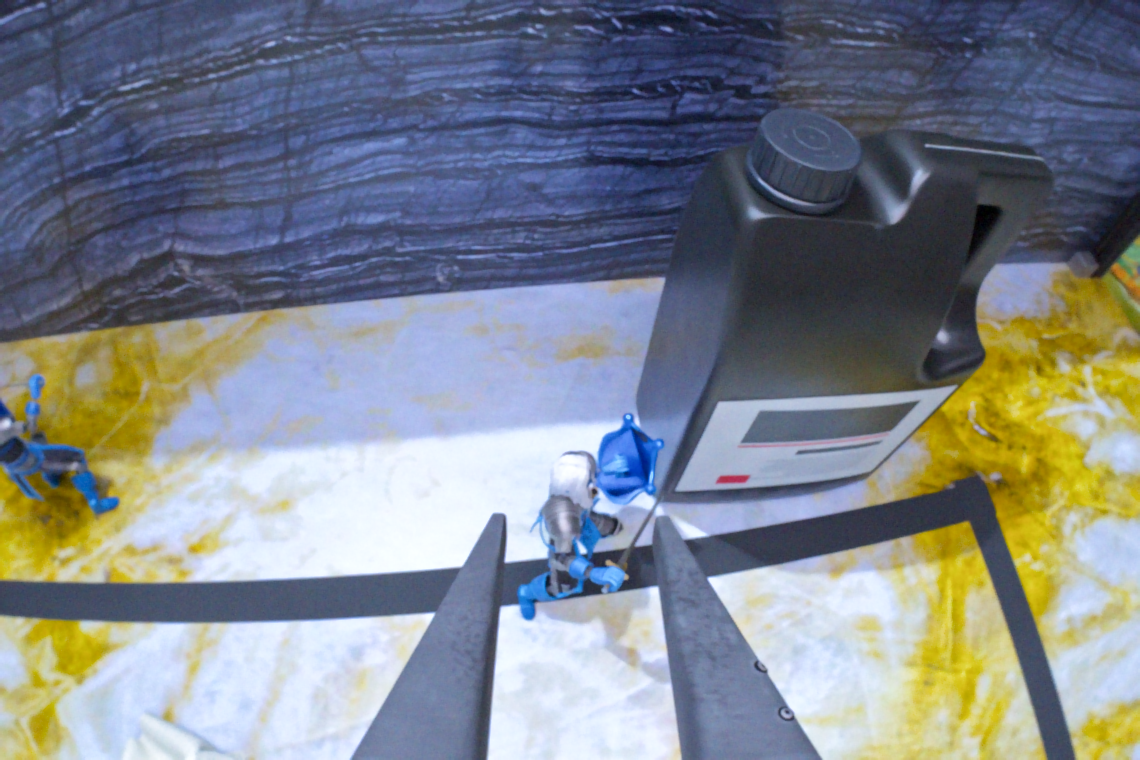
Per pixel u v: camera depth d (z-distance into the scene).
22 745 0.319
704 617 0.134
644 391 0.495
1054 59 0.433
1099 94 0.467
